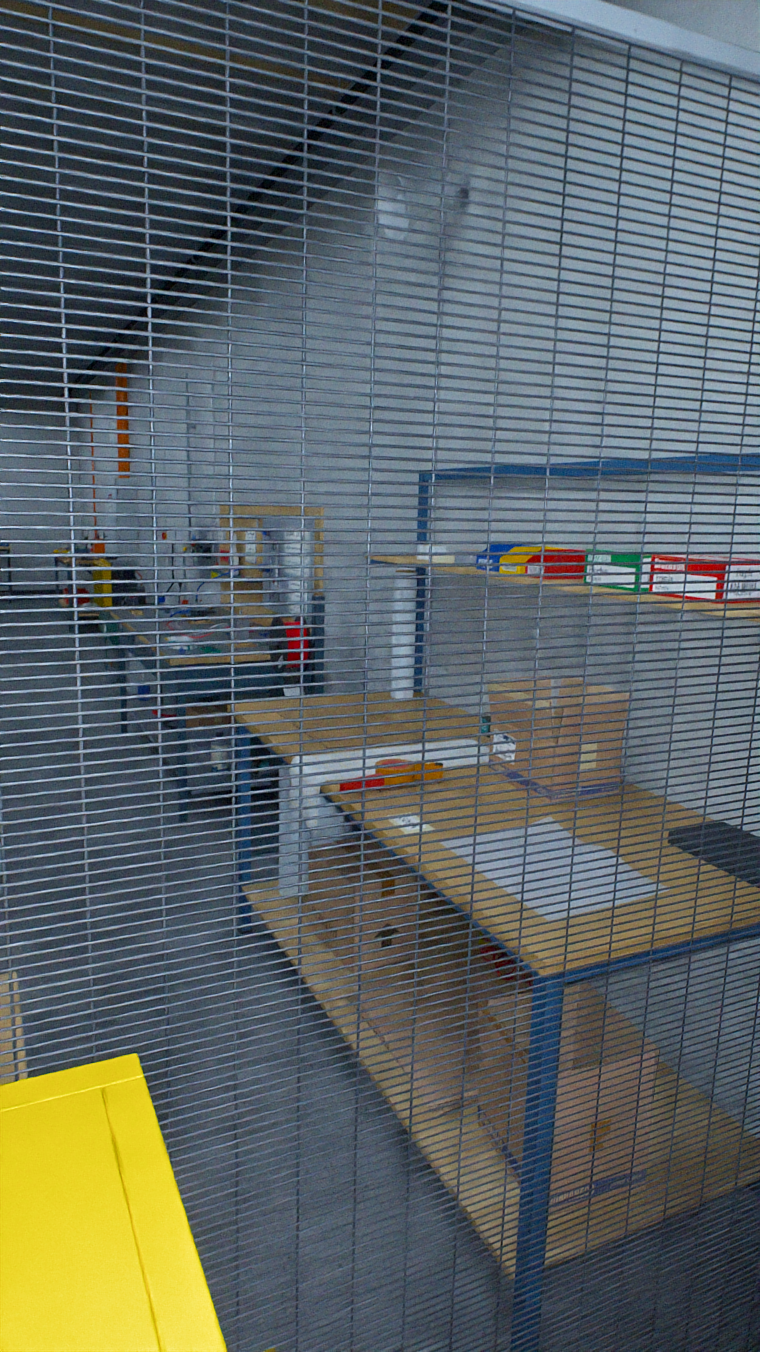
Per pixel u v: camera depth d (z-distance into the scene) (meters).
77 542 0.809
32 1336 0.576
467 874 1.068
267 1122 1.012
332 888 0.992
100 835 0.868
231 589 0.882
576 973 1.535
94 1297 0.605
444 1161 1.946
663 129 0.992
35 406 13.509
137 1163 0.727
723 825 2.019
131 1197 0.692
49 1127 0.766
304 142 0.830
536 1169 1.575
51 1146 0.744
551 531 1.028
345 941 2.736
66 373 0.782
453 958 2.819
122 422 9.416
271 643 4.137
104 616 8.494
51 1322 0.586
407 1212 1.127
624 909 1.650
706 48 0.985
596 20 0.922
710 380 1.087
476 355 0.945
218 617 0.878
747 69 1.014
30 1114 0.782
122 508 9.260
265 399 0.857
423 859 1.860
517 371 0.970
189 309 0.812
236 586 5.922
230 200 0.810
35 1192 0.695
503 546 2.674
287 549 4.896
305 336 0.862
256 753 5.120
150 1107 0.795
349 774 2.425
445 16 0.864
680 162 2.145
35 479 13.698
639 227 2.286
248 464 0.862
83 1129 0.765
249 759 0.919
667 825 2.094
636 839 2.001
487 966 2.774
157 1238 0.654
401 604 3.290
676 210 2.166
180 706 0.878
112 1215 0.674
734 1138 2.039
